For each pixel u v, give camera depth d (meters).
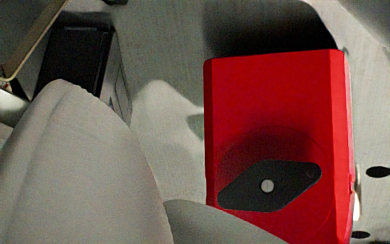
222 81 0.301
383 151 0.396
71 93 0.055
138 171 0.050
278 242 0.101
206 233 0.098
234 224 0.101
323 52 0.289
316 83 0.289
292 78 0.292
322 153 0.284
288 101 0.291
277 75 0.294
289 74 0.293
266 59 0.297
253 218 0.289
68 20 0.323
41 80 0.307
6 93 0.212
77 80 0.306
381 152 0.397
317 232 0.281
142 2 0.306
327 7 0.296
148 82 0.361
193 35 0.323
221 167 0.296
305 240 0.282
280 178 0.275
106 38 0.318
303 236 0.282
